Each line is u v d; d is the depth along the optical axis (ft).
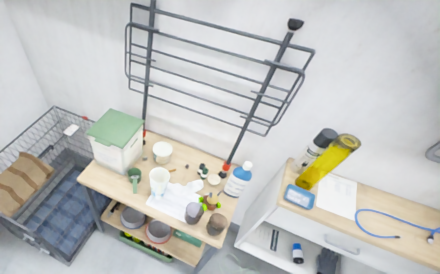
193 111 3.217
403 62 2.104
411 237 2.745
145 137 4.178
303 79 2.377
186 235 4.757
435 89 2.145
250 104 3.028
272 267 5.250
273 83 2.705
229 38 2.561
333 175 3.193
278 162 3.521
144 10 2.743
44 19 3.483
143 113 3.600
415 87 2.194
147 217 4.983
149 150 4.017
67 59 3.876
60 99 4.799
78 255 5.231
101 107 4.414
